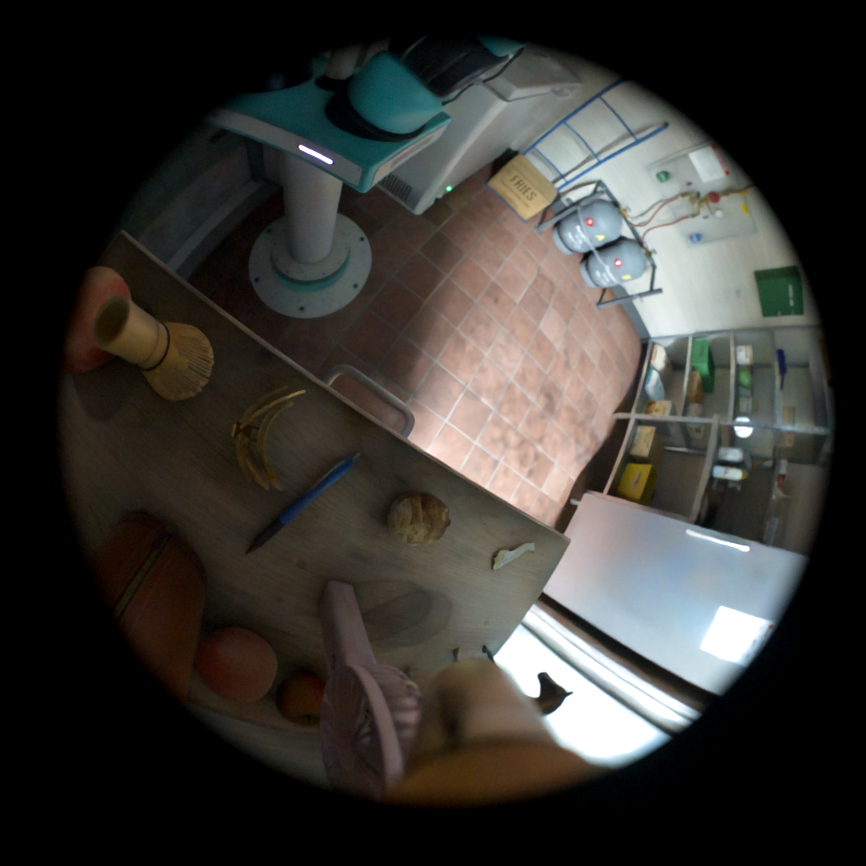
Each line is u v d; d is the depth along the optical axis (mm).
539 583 343
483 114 498
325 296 968
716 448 1161
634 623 879
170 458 150
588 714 585
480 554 288
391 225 1099
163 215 453
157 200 378
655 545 1044
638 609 911
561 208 1524
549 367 1583
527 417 1522
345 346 1070
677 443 1765
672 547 961
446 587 272
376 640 238
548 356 1575
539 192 1189
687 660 556
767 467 1001
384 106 216
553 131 892
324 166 305
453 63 137
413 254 1163
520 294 1455
